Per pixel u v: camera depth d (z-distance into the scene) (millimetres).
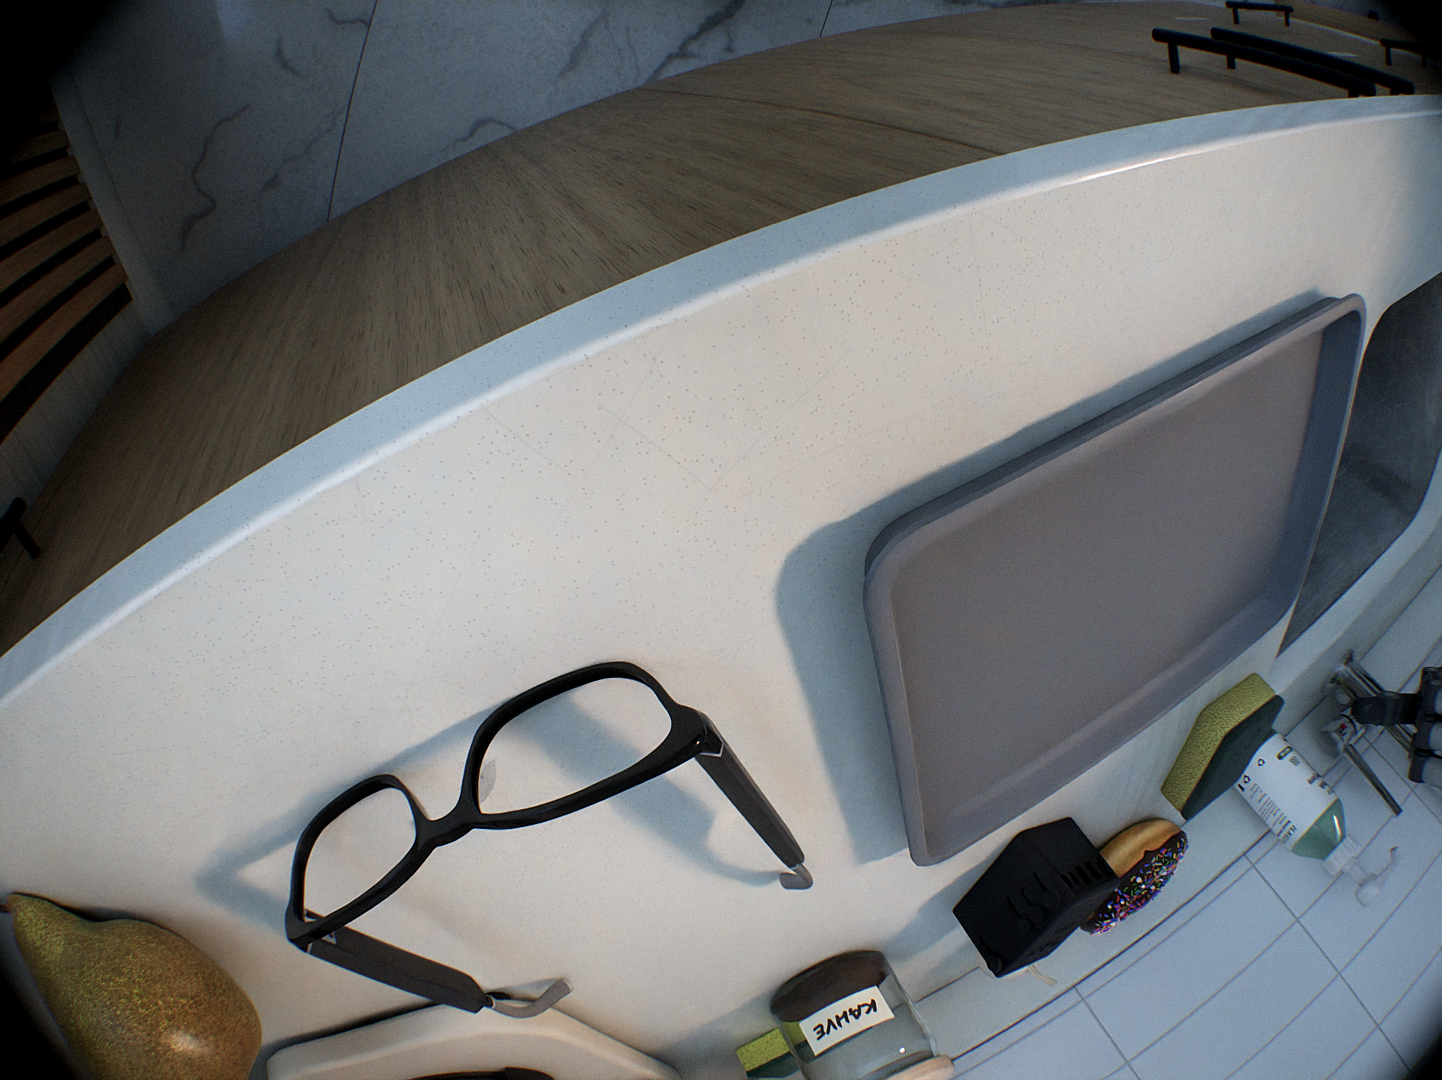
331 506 146
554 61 821
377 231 553
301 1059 248
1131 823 488
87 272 560
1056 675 295
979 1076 494
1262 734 424
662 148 458
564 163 511
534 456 160
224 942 207
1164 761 439
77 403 522
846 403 183
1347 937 452
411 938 241
